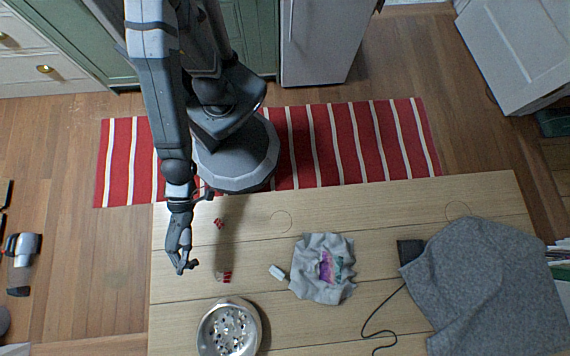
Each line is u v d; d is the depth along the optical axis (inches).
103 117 62.57
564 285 26.91
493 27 61.60
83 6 40.33
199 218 26.86
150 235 55.25
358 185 28.11
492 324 24.47
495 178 28.60
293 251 26.12
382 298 25.08
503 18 59.22
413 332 24.32
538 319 24.65
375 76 67.05
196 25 20.21
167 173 19.17
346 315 24.62
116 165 59.08
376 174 59.63
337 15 44.07
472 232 26.78
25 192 57.30
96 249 54.30
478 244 26.46
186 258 19.92
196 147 49.89
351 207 27.44
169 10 15.79
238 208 27.21
